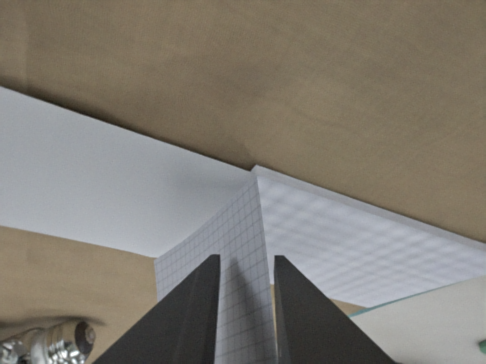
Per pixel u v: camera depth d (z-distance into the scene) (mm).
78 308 233
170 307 78
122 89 84
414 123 88
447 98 82
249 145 97
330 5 66
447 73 77
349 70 77
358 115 87
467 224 125
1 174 108
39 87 85
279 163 103
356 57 74
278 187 106
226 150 100
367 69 76
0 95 83
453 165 100
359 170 104
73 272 182
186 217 124
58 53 77
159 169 102
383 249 135
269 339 84
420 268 147
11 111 86
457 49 72
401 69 76
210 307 78
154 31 72
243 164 104
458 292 179
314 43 72
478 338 238
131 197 115
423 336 247
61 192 115
